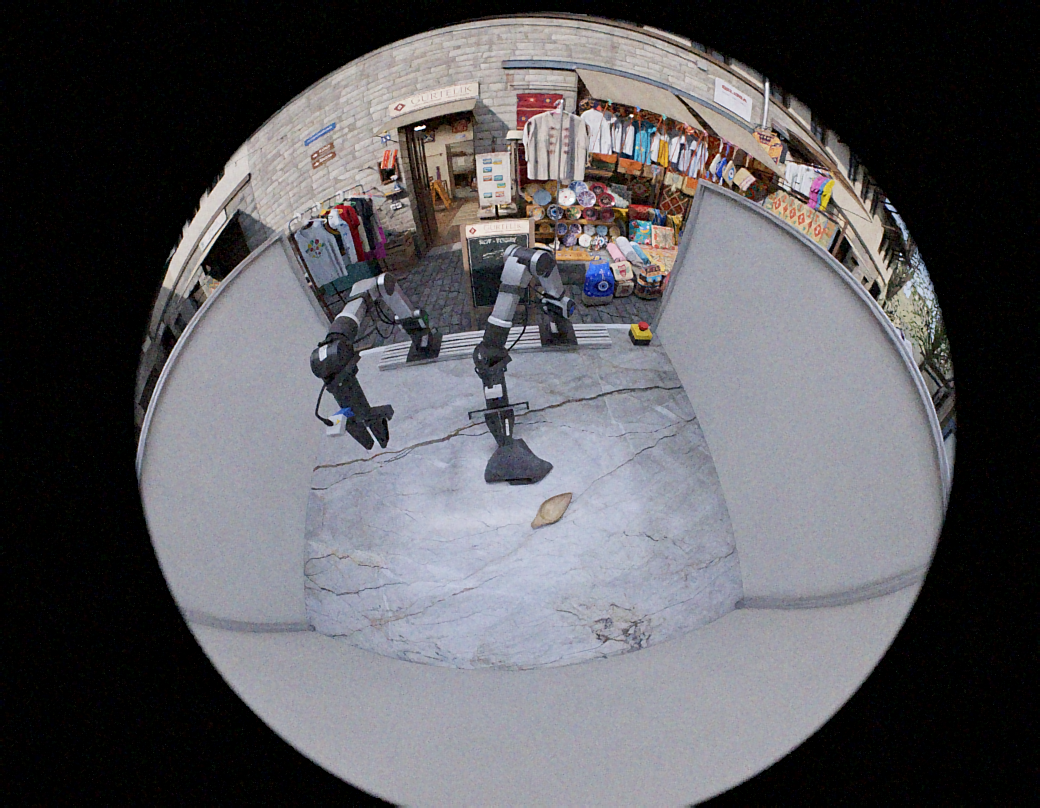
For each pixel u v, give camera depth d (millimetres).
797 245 244
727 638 317
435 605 482
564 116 902
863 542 148
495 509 617
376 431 444
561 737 151
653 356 901
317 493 593
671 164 1598
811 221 1095
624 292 2353
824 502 276
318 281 1393
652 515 612
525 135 1083
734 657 232
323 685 138
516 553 563
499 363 595
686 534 581
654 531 590
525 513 614
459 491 636
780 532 393
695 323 700
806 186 972
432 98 884
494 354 576
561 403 781
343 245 1318
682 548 563
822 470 292
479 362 589
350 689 172
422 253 2985
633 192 2443
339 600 440
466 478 655
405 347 867
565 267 2329
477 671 391
